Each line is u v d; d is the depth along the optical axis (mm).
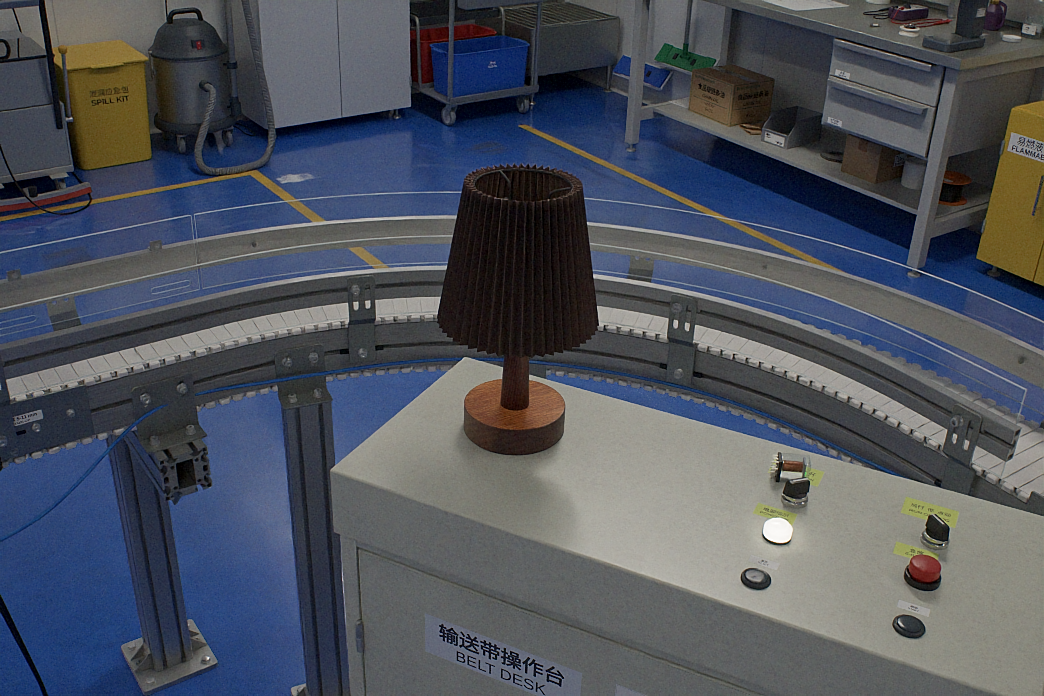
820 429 1753
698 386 1866
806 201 4867
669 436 1313
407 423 1317
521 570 1155
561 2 6439
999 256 4115
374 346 1887
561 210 1135
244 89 5439
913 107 3936
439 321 1231
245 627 2408
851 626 1028
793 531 1156
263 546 2655
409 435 1294
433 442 1282
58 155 4547
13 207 4414
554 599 1151
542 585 1151
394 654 1330
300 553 1993
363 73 5489
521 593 1170
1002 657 996
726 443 1304
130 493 2053
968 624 1035
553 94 6255
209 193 4719
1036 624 1038
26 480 2855
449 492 1196
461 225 1164
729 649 1072
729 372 1824
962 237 4558
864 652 1001
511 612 1206
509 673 1249
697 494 1210
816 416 1762
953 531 1165
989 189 4474
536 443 1262
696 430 1328
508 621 1215
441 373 3421
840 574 1096
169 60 4936
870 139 4193
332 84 5416
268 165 5054
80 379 1670
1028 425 1640
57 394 1643
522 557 1147
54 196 4489
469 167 5113
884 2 4542
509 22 5989
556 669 1212
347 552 1289
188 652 2290
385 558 1266
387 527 1221
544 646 1205
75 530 2681
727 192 4932
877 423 1666
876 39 3995
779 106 5387
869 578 1091
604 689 1191
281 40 5169
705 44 5697
